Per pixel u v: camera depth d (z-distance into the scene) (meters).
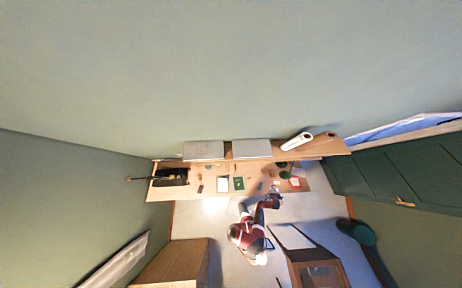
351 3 0.195
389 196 1.487
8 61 0.257
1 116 0.455
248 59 0.282
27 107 0.411
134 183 1.282
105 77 0.309
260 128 0.717
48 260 0.655
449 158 1.057
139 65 0.282
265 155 0.839
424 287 1.281
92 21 0.201
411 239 1.381
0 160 0.539
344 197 2.240
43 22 0.199
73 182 0.784
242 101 0.442
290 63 0.298
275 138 0.943
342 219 2.042
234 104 0.458
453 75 0.368
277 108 0.503
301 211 2.118
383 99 0.479
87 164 0.869
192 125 0.625
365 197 1.743
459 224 1.125
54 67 0.276
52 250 0.672
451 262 1.126
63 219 0.725
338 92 0.420
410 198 1.306
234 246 1.872
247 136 0.855
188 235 1.931
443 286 1.163
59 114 0.463
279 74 0.329
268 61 0.289
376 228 1.708
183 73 0.310
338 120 0.661
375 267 1.721
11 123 0.509
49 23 0.200
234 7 0.193
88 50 0.244
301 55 0.279
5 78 0.297
